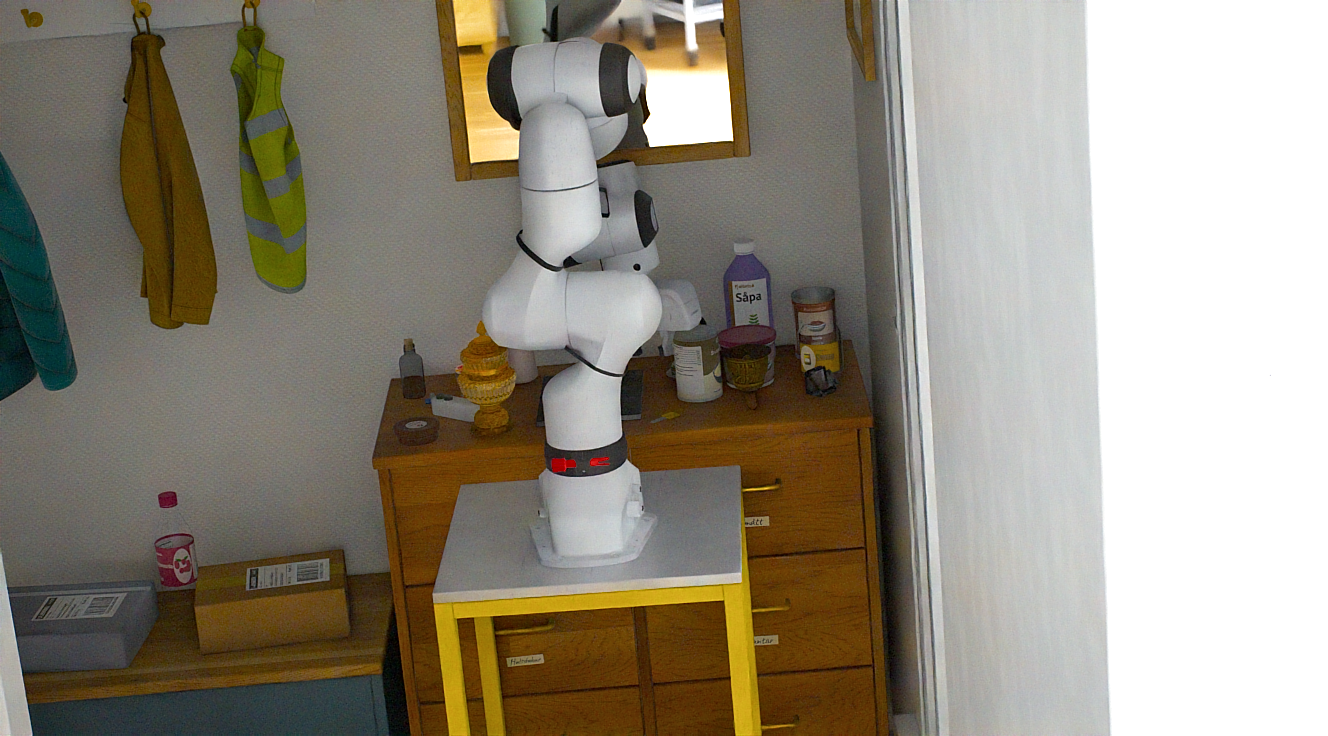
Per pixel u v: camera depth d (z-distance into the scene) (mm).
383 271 4642
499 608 3792
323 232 4618
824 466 4342
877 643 4441
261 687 4459
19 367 4620
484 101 4540
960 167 2049
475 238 4627
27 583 4810
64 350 4564
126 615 4529
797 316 4573
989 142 1851
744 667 3811
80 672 4495
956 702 2473
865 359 4710
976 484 2131
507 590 3781
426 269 4643
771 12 4515
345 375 4700
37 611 4576
